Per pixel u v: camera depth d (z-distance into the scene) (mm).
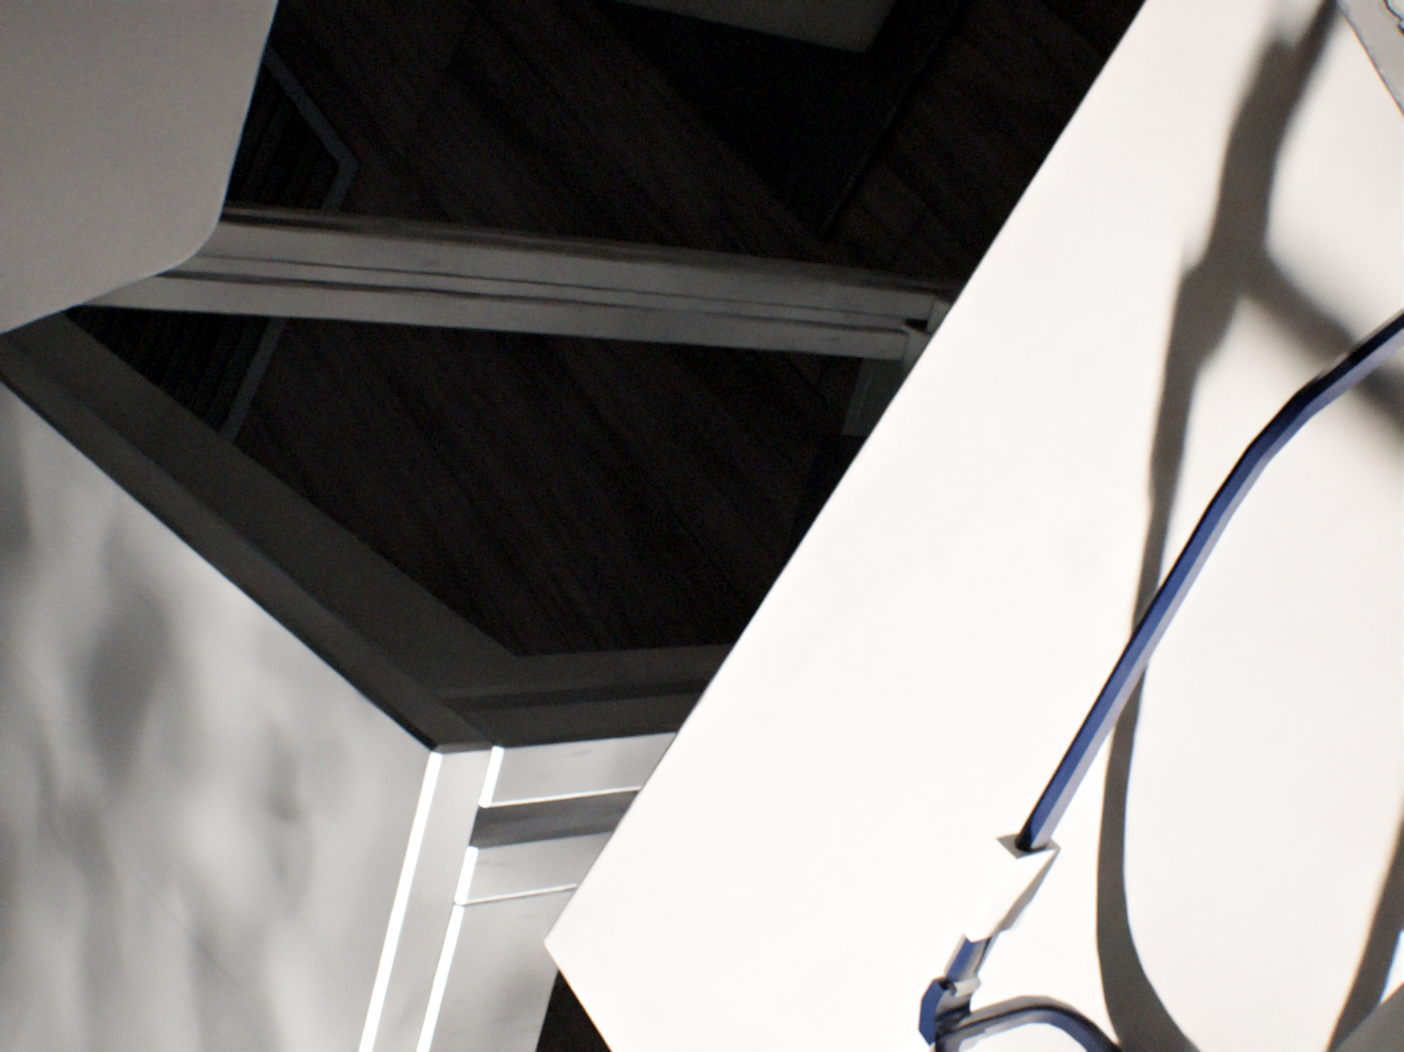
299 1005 467
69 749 549
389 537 1770
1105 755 335
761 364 1447
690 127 1497
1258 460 273
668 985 411
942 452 359
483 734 442
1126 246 331
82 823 544
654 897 413
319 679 458
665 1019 411
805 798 383
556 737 449
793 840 386
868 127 1359
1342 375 272
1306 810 307
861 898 373
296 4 1880
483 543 1675
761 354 1447
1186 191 322
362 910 447
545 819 465
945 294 1162
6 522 576
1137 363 330
